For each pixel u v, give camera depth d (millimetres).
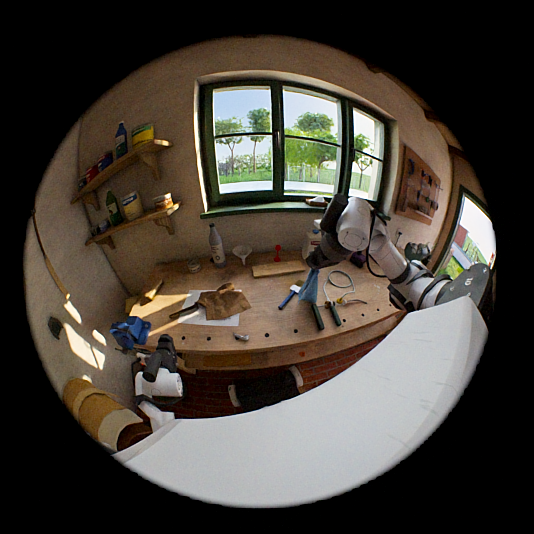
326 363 1132
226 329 573
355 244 243
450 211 639
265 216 836
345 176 760
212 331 564
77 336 356
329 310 622
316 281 554
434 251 1183
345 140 599
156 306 652
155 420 136
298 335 542
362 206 235
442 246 983
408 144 386
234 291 669
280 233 920
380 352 51
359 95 243
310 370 1102
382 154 597
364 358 54
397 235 977
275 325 584
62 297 286
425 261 698
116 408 200
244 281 791
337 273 814
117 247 792
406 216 824
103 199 524
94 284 657
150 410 151
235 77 269
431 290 137
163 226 714
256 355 1042
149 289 691
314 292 581
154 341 499
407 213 803
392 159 571
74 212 365
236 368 957
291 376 919
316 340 530
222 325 587
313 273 524
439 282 120
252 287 755
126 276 987
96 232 549
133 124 286
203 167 684
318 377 1037
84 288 536
